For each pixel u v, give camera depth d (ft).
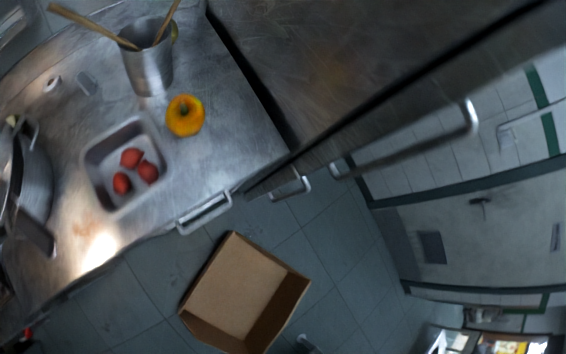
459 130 0.713
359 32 0.753
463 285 3.548
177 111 1.087
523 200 1.825
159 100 1.296
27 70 0.574
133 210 1.103
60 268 0.749
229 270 3.848
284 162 2.123
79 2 0.610
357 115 1.099
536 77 0.950
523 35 0.188
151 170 1.080
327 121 1.250
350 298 4.856
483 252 2.875
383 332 5.120
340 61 0.936
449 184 3.269
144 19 0.857
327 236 4.928
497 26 0.276
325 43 0.938
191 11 1.540
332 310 4.578
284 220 4.570
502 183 2.165
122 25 1.174
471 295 3.340
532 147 1.449
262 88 1.629
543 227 1.424
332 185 5.283
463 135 0.701
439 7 0.407
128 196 1.102
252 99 1.607
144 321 2.896
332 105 1.149
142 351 2.650
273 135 1.615
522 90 1.291
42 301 0.571
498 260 2.520
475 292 3.174
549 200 1.268
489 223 2.629
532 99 1.180
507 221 2.225
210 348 3.287
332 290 4.691
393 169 4.380
